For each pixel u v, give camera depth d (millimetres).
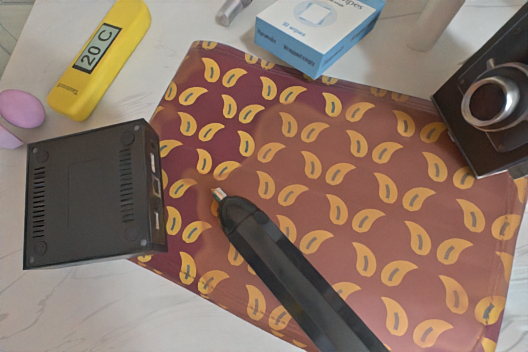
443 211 177
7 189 236
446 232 174
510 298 160
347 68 219
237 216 159
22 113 223
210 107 225
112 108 243
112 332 190
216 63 230
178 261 194
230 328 179
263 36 209
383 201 185
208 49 232
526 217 172
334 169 196
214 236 195
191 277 190
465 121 174
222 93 226
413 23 222
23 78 270
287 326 173
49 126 248
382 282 171
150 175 184
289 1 207
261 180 202
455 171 183
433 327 161
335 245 182
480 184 178
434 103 193
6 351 197
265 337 175
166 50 253
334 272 177
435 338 159
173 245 198
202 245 195
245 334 177
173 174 214
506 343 156
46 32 283
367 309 169
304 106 213
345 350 136
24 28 290
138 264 200
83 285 202
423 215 179
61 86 234
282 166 203
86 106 234
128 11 247
